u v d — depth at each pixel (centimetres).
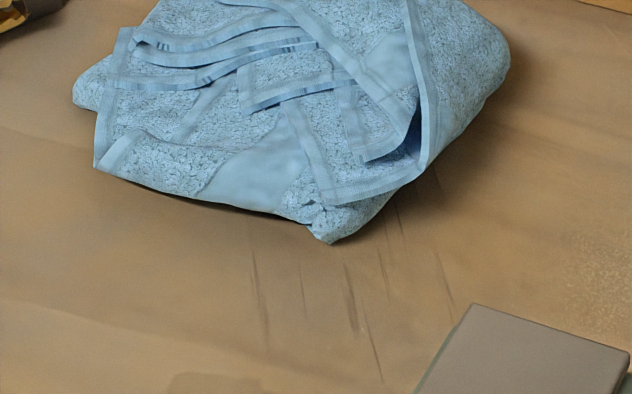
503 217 74.5
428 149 70.8
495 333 57.0
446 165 77.3
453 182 76.4
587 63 82.6
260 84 76.4
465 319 57.6
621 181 75.9
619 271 71.6
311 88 75.3
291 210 72.0
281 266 72.9
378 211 73.9
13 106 82.2
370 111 73.9
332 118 74.1
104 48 85.4
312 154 72.0
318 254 73.3
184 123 76.3
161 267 73.2
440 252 73.0
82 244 74.5
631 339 68.6
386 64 73.0
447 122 72.3
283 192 71.7
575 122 79.2
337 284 71.9
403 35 74.0
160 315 71.0
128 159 73.3
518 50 83.6
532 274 71.8
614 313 69.8
